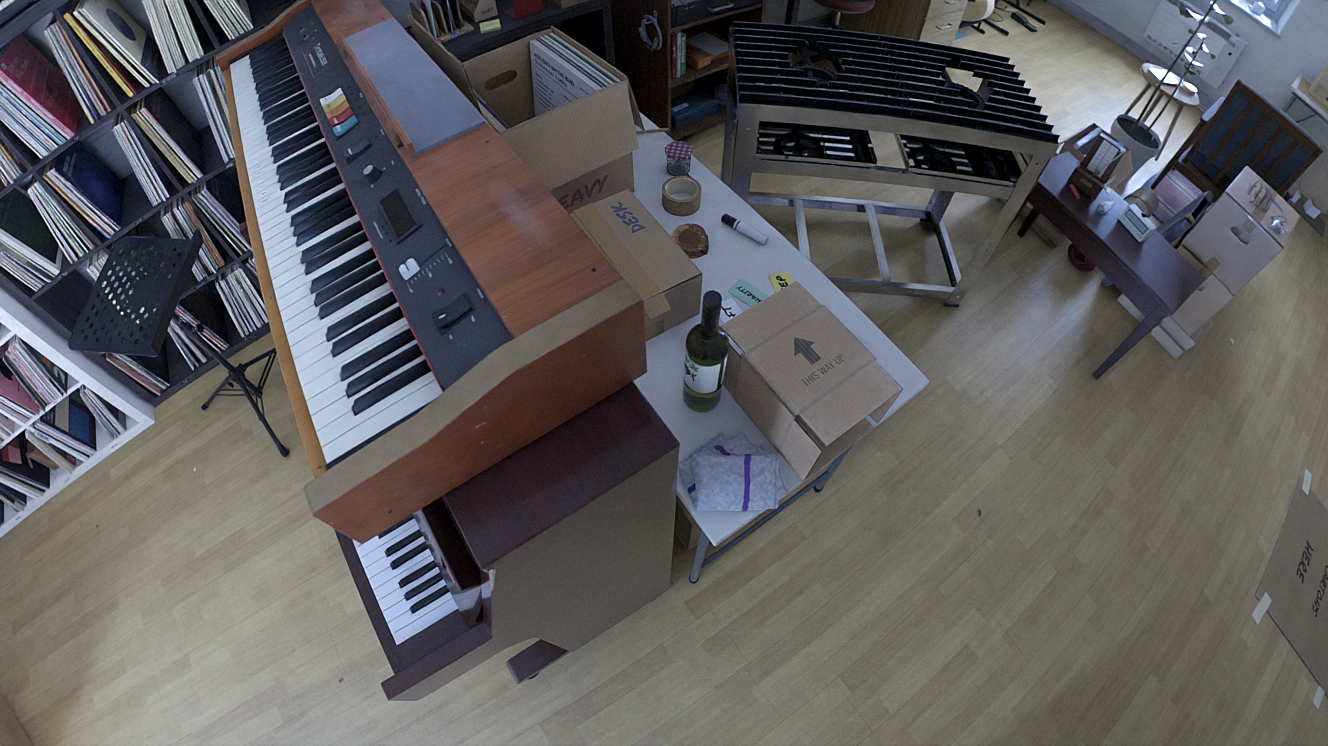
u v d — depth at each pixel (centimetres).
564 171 117.2
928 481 177.4
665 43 210.8
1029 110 146.9
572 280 61.2
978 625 153.7
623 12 222.3
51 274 137.0
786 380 94.6
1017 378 195.0
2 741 117.8
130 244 144.9
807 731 143.0
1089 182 172.3
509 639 95.9
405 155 74.1
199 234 151.3
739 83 145.9
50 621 154.7
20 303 133.9
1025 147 142.0
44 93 106.6
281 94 94.4
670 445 67.8
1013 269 221.2
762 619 159.2
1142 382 192.0
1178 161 222.2
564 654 148.1
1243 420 180.7
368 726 145.2
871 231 220.2
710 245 131.1
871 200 241.5
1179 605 148.6
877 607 158.9
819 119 146.1
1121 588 154.2
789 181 247.9
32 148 109.4
